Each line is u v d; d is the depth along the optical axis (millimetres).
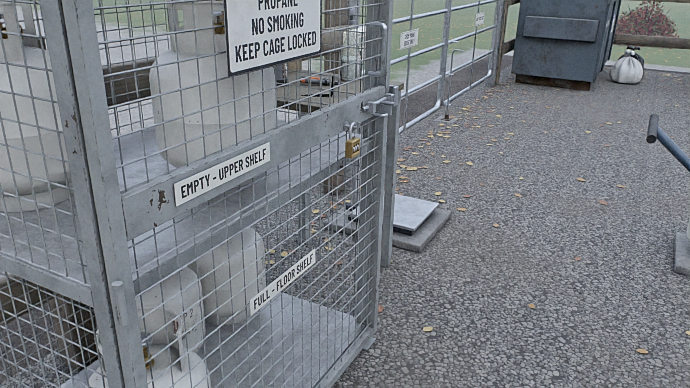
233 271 2013
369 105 1696
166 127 1365
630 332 2322
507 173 4010
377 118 1825
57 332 2014
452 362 2129
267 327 2142
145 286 1080
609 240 3080
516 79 6961
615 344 2248
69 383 1844
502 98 6152
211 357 1977
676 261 2795
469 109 5679
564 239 3081
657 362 2152
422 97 6134
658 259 2896
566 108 5797
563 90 6591
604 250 2975
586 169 4120
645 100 6202
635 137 4891
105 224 936
